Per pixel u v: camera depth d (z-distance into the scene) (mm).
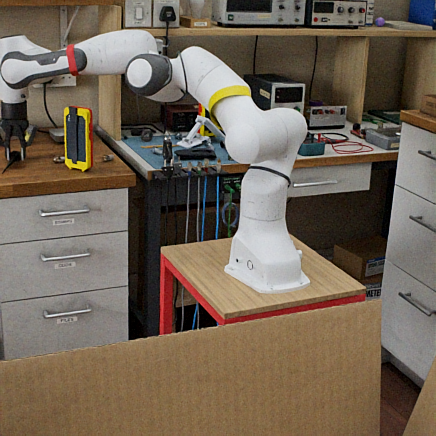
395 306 2392
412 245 2278
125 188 2065
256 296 1660
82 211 1996
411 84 2980
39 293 2069
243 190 1731
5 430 485
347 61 2789
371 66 2987
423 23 2825
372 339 592
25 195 1952
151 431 527
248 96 1677
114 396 513
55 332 2129
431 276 2204
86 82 2557
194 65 1727
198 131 2447
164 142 2142
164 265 1908
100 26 2445
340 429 592
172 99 1844
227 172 2096
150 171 2087
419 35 2711
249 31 2443
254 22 2454
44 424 495
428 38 2848
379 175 3188
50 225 2014
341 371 584
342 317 578
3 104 2030
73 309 2127
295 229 3110
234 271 1762
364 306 584
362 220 3234
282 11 2477
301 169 2297
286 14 2486
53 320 2114
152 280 2242
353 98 2778
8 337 2076
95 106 2598
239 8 2423
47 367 491
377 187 3206
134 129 2556
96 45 1838
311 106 2810
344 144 2469
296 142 1714
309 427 580
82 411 505
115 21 2268
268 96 2560
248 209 1726
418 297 2273
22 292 2047
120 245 2117
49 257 2044
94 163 2136
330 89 2948
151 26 2319
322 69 2903
